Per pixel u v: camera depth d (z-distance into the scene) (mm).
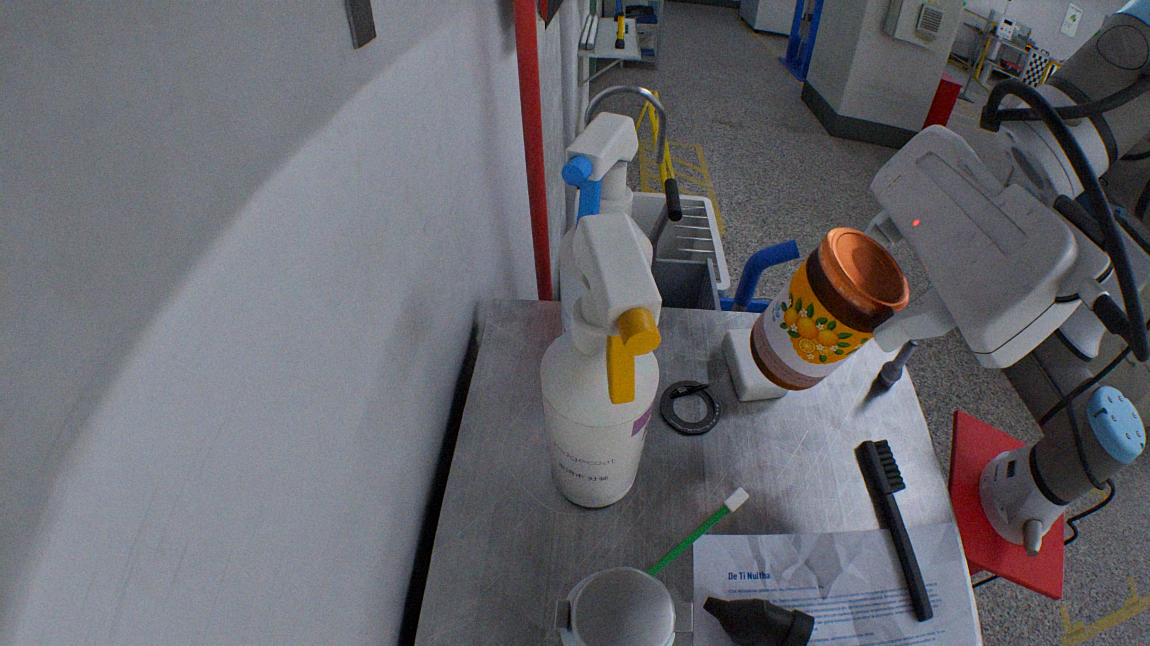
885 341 235
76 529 76
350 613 233
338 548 228
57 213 72
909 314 217
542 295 710
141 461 105
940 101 2603
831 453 380
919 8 1944
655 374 264
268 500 171
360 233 249
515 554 329
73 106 70
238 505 151
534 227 616
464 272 463
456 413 459
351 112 221
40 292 69
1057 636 816
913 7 1950
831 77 2752
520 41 430
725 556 325
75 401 81
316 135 193
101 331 91
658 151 1283
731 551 328
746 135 2750
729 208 2183
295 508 191
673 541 336
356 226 244
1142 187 156
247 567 151
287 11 150
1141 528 956
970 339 170
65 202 74
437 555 326
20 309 64
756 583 310
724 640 283
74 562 73
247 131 145
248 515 156
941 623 268
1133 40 108
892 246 2037
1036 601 911
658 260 1188
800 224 2118
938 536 318
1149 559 865
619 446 275
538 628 293
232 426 151
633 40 1736
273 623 162
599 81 3329
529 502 358
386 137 266
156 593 101
